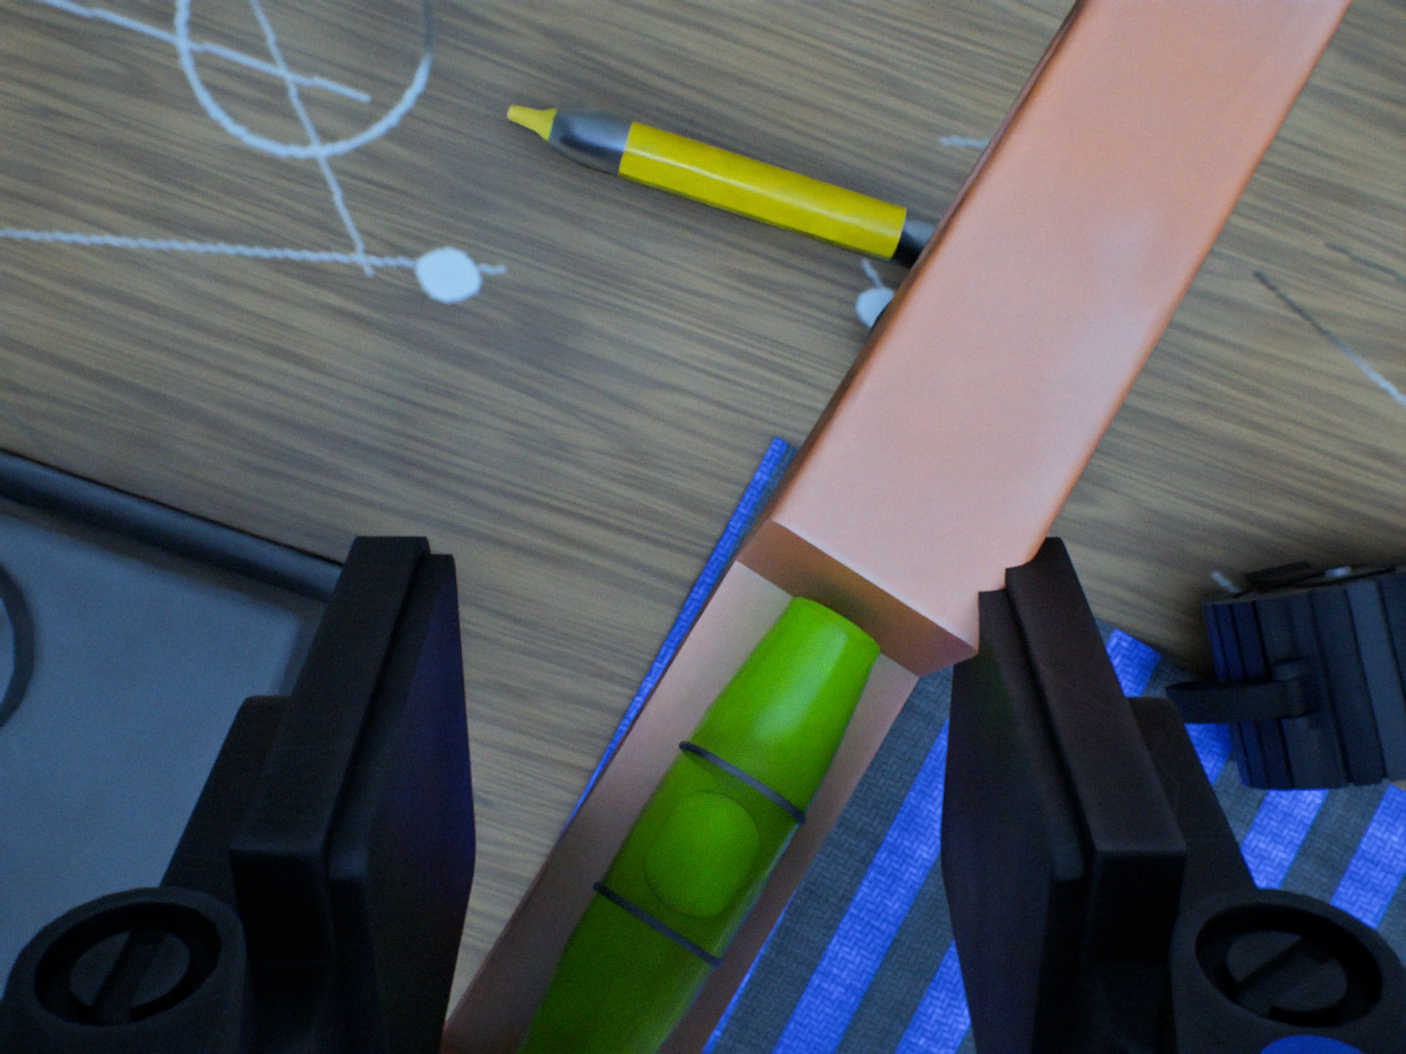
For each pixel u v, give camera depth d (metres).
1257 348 0.463
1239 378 0.463
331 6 0.447
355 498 0.444
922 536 0.120
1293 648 0.395
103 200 0.441
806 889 0.448
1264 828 0.458
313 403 0.443
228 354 0.442
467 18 0.450
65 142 0.441
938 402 0.122
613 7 0.453
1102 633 0.456
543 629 0.446
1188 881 0.102
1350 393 0.465
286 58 0.446
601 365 0.450
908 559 0.119
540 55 0.451
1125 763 0.099
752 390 0.452
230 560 0.431
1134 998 0.093
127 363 0.440
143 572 0.366
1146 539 0.459
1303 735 0.396
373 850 0.096
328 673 0.107
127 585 0.365
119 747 0.364
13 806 0.362
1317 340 0.465
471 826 0.136
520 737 0.445
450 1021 0.133
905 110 0.458
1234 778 0.457
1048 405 0.122
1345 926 0.090
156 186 0.442
